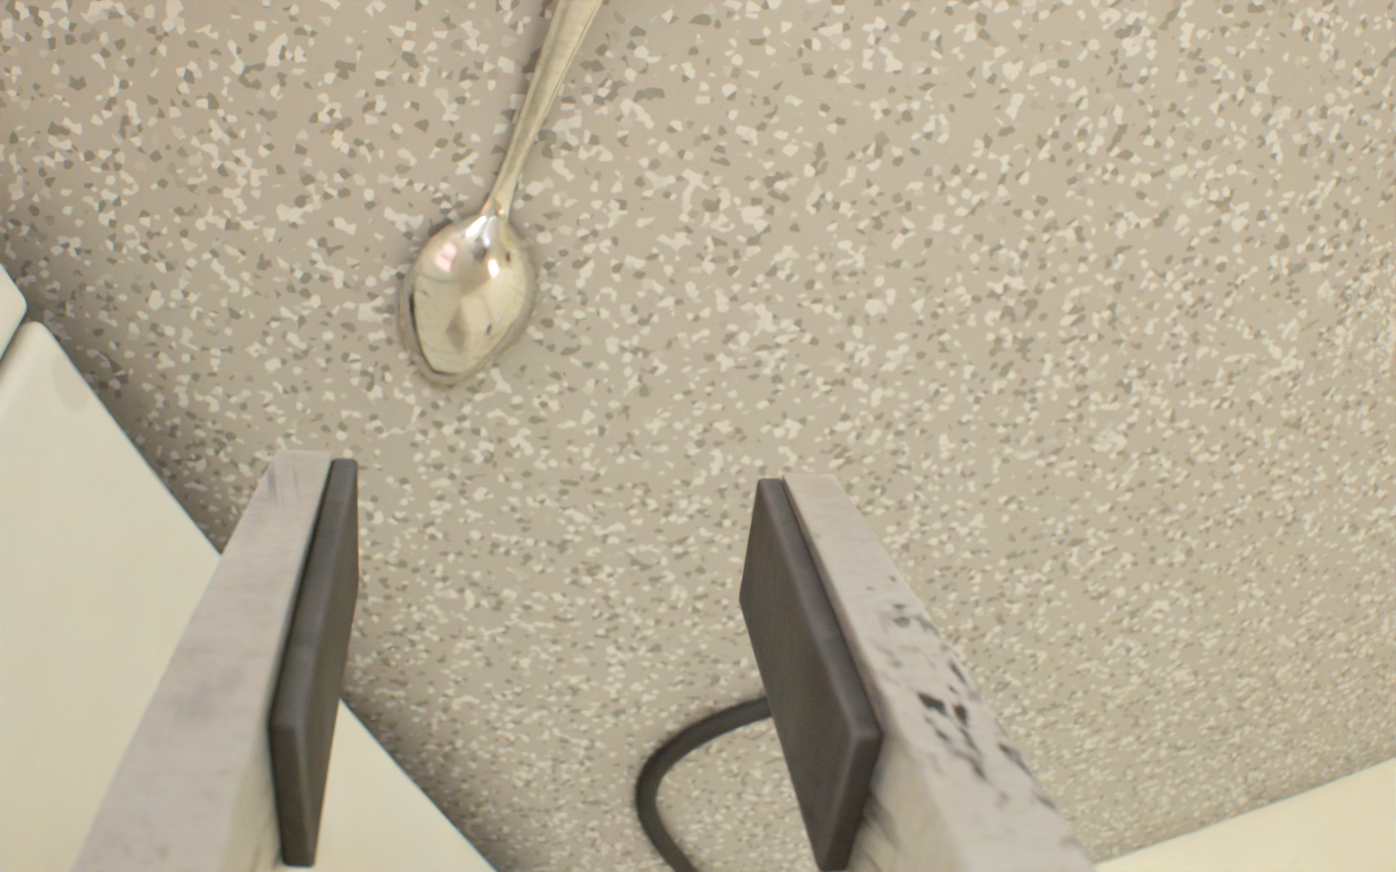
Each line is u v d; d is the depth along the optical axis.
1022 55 0.239
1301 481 0.332
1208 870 0.451
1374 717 0.427
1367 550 0.358
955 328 0.283
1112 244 0.272
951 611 0.349
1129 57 0.242
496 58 0.229
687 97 0.239
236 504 0.294
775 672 0.090
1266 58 0.244
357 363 0.271
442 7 0.221
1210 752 0.422
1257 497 0.334
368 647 0.332
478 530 0.308
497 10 0.222
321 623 0.074
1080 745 0.405
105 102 0.222
